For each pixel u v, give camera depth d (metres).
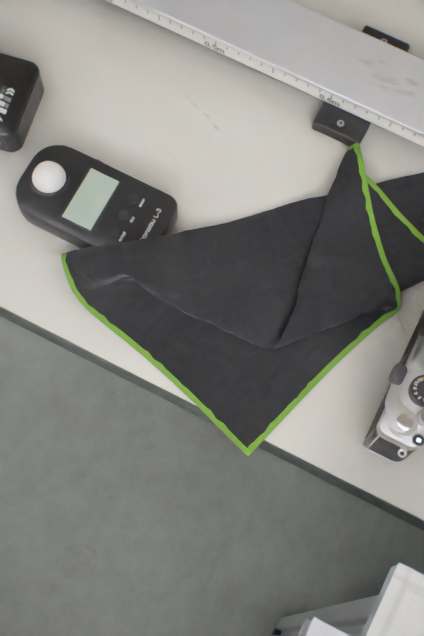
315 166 0.790
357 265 0.761
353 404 0.734
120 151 0.789
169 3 0.796
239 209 0.777
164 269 0.735
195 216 0.775
